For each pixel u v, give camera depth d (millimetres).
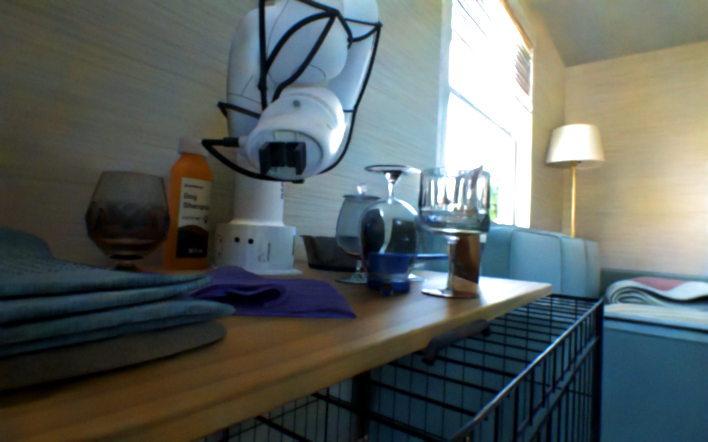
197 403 151
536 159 2771
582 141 2606
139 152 645
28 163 529
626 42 3126
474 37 1778
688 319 853
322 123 337
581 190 3490
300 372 194
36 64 534
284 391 186
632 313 924
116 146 617
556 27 2971
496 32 2057
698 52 3052
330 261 705
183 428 146
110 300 176
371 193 1171
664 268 3090
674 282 1893
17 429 121
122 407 140
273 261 596
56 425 125
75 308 162
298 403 940
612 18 2809
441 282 612
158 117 669
